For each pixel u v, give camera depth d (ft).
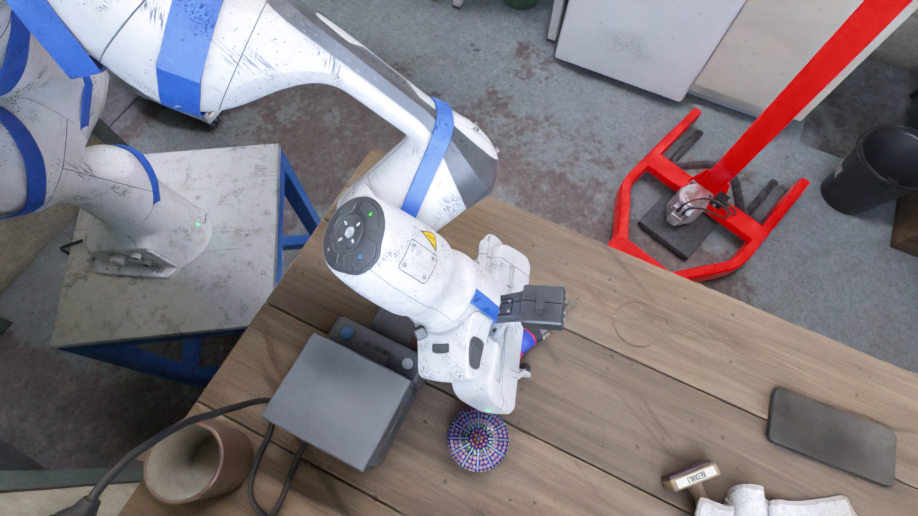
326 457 1.914
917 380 2.073
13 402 4.347
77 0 0.998
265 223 3.049
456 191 1.483
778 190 5.373
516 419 1.984
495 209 2.374
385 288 1.300
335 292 2.190
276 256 2.997
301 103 5.751
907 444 1.969
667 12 4.815
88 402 4.357
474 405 1.735
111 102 5.711
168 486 1.679
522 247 2.294
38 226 4.801
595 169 5.445
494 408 1.704
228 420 1.965
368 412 1.625
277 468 1.896
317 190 5.277
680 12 4.757
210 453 1.895
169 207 2.648
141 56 1.082
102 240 2.674
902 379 2.074
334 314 2.149
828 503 1.866
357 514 1.837
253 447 1.925
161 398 4.381
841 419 1.974
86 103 2.008
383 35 6.211
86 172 2.068
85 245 2.968
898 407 2.027
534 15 6.399
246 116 5.661
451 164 1.430
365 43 6.151
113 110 5.664
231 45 1.127
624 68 5.601
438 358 1.554
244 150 3.266
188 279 2.891
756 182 5.410
